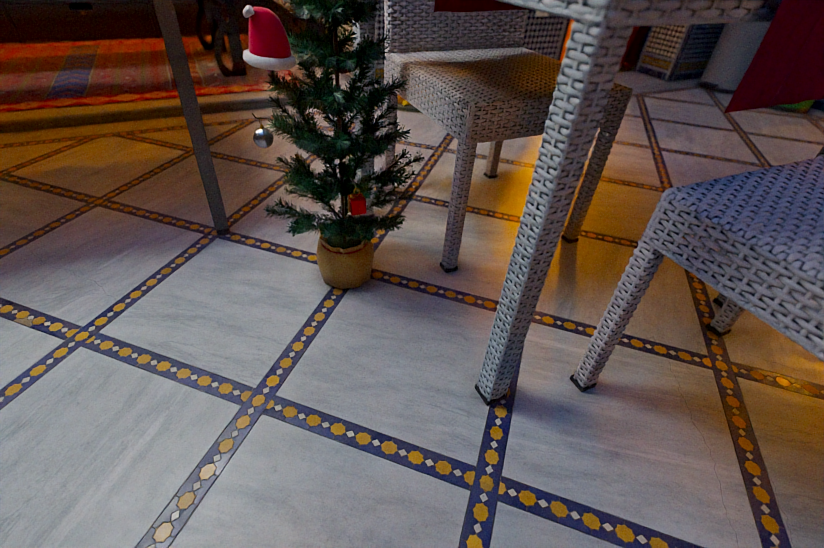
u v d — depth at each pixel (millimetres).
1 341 911
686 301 1117
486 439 786
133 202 1374
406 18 1169
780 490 737
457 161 977
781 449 798
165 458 731
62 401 807
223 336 951
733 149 1979
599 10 425
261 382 861
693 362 955
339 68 795
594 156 1146
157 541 634
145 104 1942
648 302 1107
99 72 2281
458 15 1222
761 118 2365
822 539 678
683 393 887
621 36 443
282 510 675
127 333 945
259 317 1002
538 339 988
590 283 1157
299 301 1050
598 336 798
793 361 971
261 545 636
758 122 2308
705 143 2023
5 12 2606
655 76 2967
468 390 869
